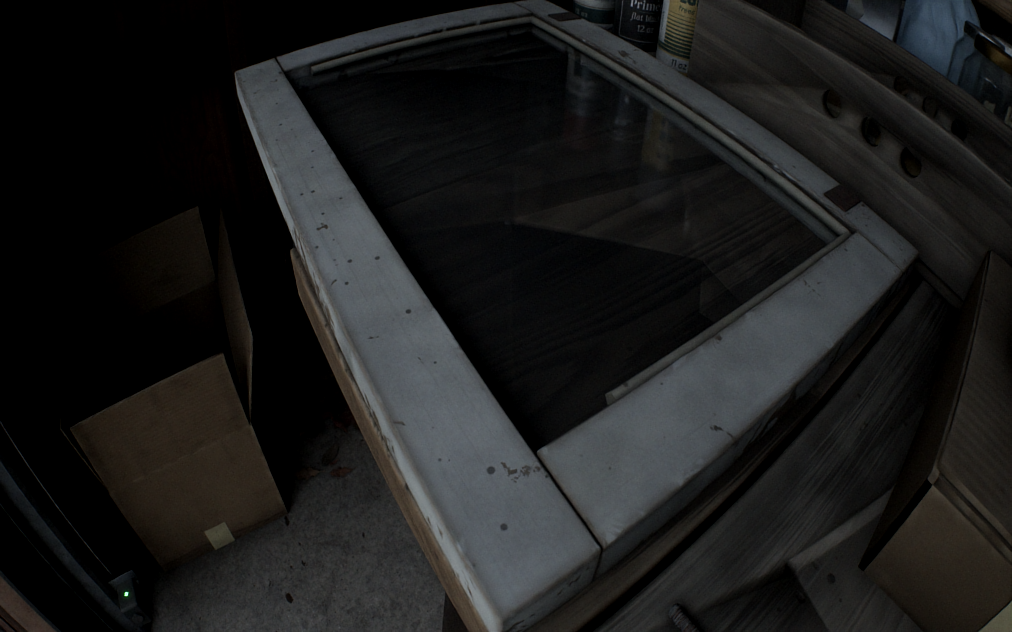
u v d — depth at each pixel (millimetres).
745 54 492
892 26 677
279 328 1038
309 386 1217
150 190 1017
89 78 793
